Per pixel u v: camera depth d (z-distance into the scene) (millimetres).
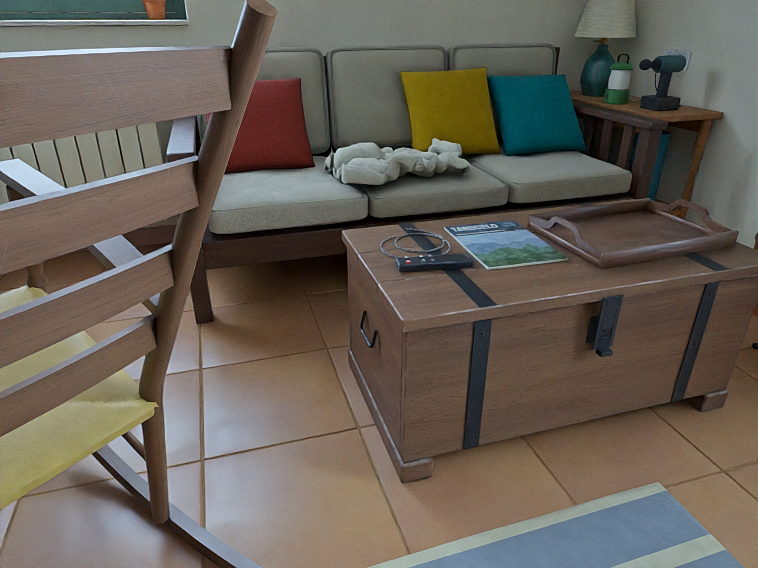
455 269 1249
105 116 417
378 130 2399
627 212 1594
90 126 410
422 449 1236
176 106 473
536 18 2663
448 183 2004
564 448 1362
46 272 2307
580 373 1280
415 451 1232
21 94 360
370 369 1431
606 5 2459
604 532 1135
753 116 2130
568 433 1411
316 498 1223
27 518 1176
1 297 1049
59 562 1081
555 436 1401
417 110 2283
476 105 2319
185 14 2333
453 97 2293
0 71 344
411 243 1397
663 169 2594
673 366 1369
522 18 2643
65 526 1157
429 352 1119
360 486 1254
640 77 2656
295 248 1911
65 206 474
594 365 1282
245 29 488
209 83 499
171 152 1640
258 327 1896
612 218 1548
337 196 1872
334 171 1970
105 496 1229
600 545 1107
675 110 2280
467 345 1141
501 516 1177
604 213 1566
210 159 586
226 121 553
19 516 1180
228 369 1671
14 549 1107
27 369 924
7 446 798
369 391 1475
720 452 1349
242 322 1927
